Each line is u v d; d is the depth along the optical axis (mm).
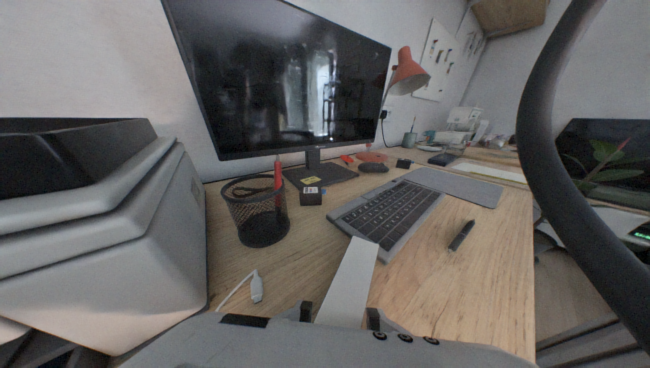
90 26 233
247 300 152
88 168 88
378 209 282
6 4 195
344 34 323
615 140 862
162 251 100
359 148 773
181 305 122
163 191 132
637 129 809
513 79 1158
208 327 84
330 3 420
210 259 193
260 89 280
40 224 67
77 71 241
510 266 194
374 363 68
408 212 275
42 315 76
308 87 328
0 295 66
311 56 305
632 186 861
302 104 337
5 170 69
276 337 80
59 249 71
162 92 303
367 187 398
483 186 413
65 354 106
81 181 85
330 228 251
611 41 859
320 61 319
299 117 346
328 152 652
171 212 133
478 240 234
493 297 160
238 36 234
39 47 217
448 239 235
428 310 148
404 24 614
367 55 377
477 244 227
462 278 178
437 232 249
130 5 245
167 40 281
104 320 93
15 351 85
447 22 785
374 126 508
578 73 958
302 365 65
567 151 990
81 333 89
